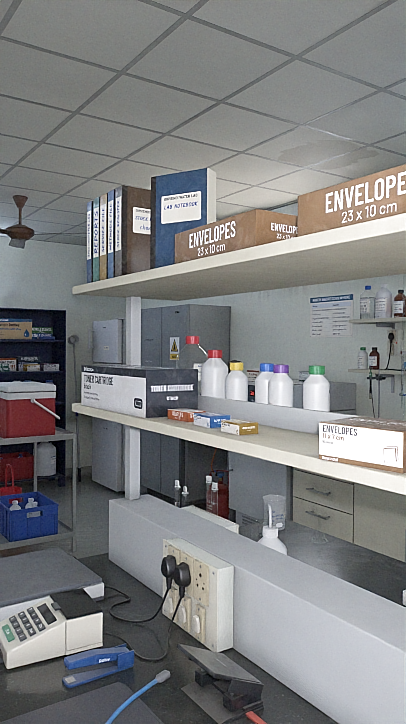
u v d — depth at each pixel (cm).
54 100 269.6
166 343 528.5
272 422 110.0
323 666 91.6
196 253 105.2
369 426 73.0
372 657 83.6
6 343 606.5
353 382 407.0
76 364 650.5
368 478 71.4
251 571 107.4
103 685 98.8
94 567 151.7
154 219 122.5
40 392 371.2
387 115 283.5
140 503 153.7
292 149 332.9
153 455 549.4
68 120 292.9
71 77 246.5
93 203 141.7
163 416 123.8
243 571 108.4
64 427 604.0
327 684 90.9
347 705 87.5
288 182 398.9
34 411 369.5
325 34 211.1
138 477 158.1
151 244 122.9
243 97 264.6
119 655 102.8
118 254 130.4
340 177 386.3
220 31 209.7
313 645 93.4
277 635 100.6
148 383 121.6
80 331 652.2
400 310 359.8
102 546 423.4
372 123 293.7
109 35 213.1
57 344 619.9
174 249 120.2
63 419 606.3
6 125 300.5
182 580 114.3
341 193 76.3
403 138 314.2
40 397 371.3
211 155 344.4
